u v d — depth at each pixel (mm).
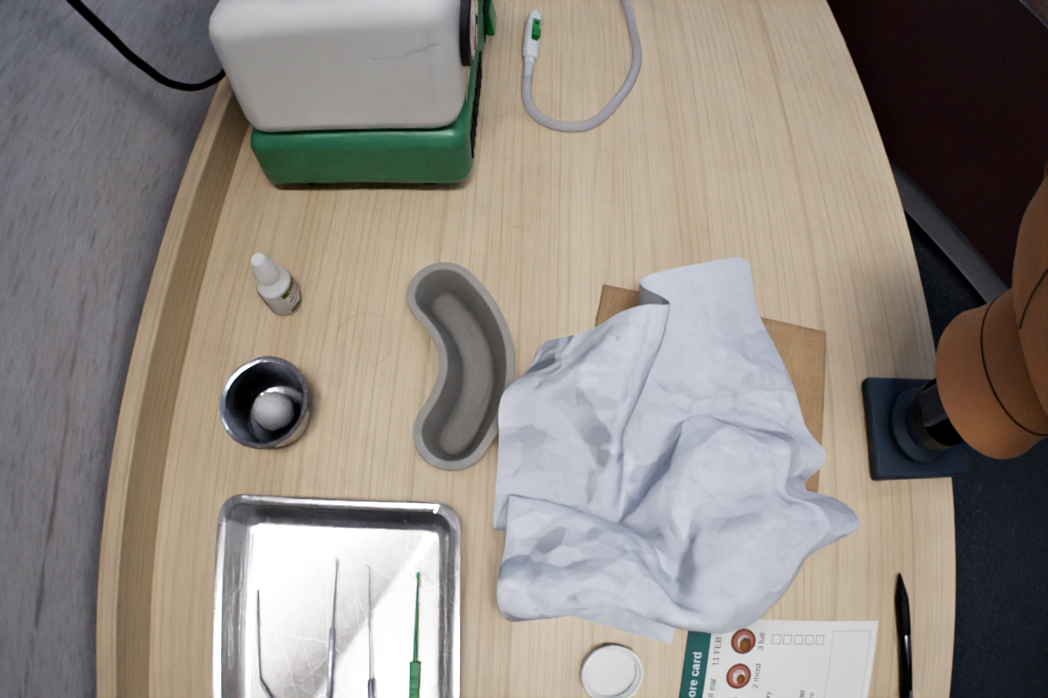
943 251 1368
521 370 461
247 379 431
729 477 382
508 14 592
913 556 412
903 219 516
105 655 333
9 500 282
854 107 563
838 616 399
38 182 298
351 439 441
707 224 506
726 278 465
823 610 401
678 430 423
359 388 454
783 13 612
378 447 440
